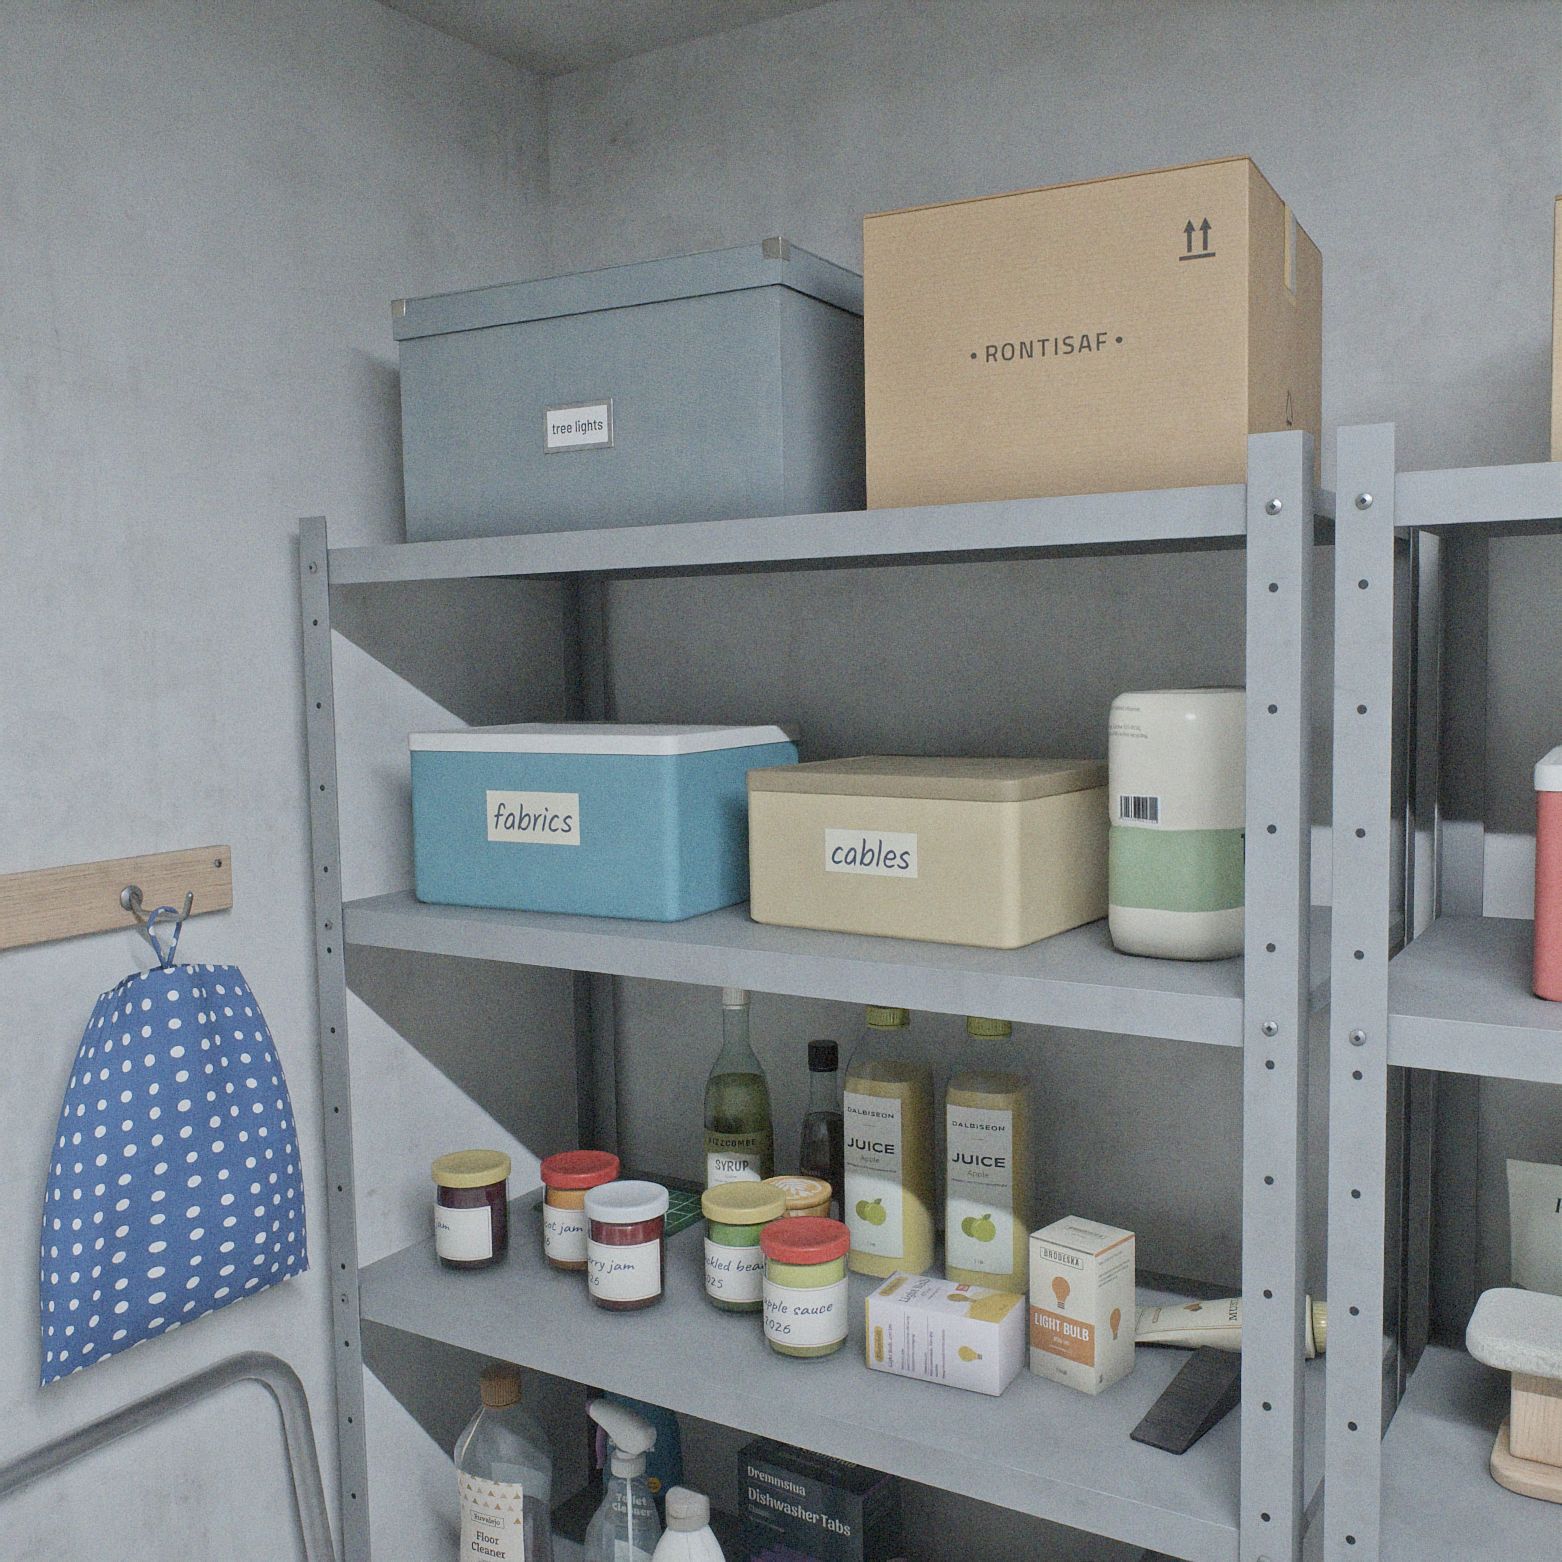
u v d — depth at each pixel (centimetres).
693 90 166.2
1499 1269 133.0
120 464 131.8
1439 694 127.6
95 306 129.4
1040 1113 154.4
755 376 123.5
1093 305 107.6
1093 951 117.7
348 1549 150.8
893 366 114.8
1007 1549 160.2
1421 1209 136.0
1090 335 107.9
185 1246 128.4
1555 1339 107.1
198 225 137.7
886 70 154.2
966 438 112.7
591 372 130.9
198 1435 141.2
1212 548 138.8
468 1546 154.7
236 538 142.1
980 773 125.1
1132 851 113.6
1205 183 103.5
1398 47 129.6
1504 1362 107.0
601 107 172.7
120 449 131.8
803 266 124.5
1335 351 134.2
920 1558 165.8
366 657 155.9
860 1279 146.7
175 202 135.6
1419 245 130.0
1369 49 130.8
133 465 132.9
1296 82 134.1
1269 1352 101.5
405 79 158.1
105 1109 123.4
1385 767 94.9
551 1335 135.8
